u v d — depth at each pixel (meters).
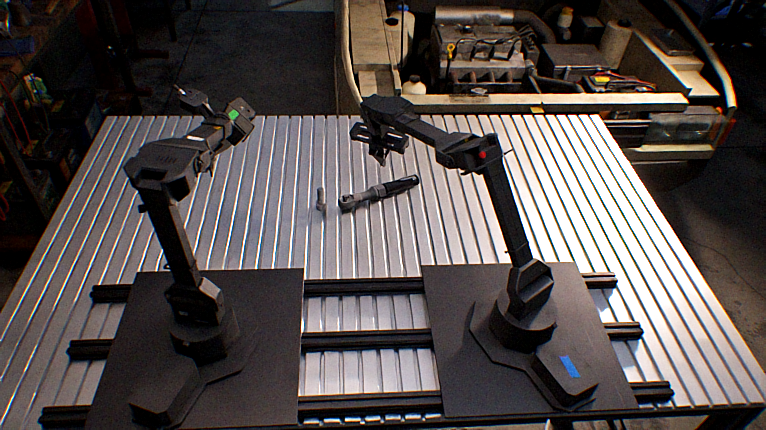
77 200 1.459
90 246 1.340
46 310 1.197
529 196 1.548
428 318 1.239
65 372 1.094
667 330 1.227
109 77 3.264
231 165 1.614
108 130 1.697
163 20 4.165
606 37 2.562
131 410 0.992
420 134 1.128
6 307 1.199
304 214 1.456
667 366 1.159
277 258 1.339
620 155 1.712
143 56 3.712
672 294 1.305
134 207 1.448
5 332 1.155
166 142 0.881
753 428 1.941
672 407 1.103
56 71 3.328
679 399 1.103
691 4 4.155
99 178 1.531
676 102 2.107
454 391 1.056
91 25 3.043
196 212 1.444
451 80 2.428
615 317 1.254
